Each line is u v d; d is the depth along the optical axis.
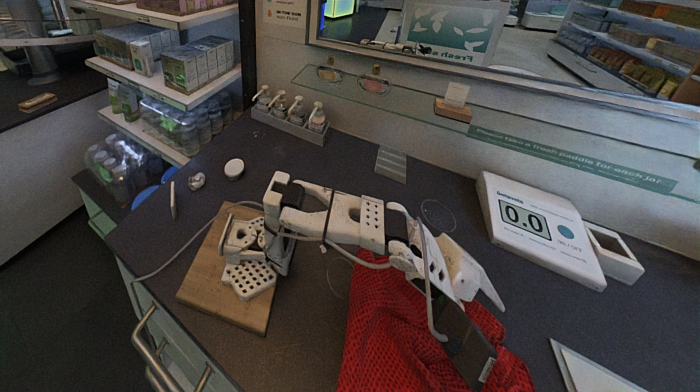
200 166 0.579
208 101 0.791
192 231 0.442
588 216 0.474
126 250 0.412
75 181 0.878
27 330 0.745
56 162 0.949
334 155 0.620
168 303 0.350
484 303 0.356
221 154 0.616
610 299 0.363
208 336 0.320
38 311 0.785
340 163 0.596
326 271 0.389
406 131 0.611
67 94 0.989
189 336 0.331
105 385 0.653
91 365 0.684
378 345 0.312
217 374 0.324
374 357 0.303
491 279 0.384
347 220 0.287
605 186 0.448
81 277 0.870
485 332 0.319
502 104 0.491
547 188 0.495
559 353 0.309
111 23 1.296
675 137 0.387
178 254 0.398
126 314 0.782
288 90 0.767
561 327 0.334
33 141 0.874
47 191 0.939
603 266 0.389
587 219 0.474
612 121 0.418
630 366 0.303
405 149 0.626
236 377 0.289
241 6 0.703
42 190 0.924
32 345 0.717
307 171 0.572
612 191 0.445
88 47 1.344
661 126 0.391
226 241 0.375
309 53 0.687
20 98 0.955
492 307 0.352
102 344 0.721
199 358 0.347
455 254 0.270
